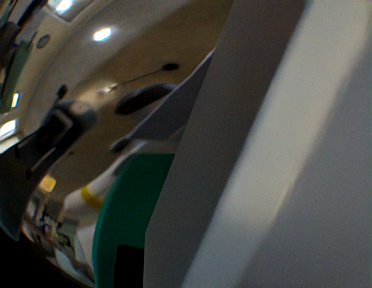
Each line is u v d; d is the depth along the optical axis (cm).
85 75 10.6
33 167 11.6
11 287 43.2
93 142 10.9
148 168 11.0
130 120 10.6
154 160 10.9
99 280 13.3
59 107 10.9
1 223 13.1
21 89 11.1
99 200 11.6
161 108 10.4
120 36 10.3
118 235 12.2
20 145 11.5
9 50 11.2
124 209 11.7
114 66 10.4
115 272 13.0
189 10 10.1
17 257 42.5
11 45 11.2
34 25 10.9
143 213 11.7
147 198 11.5
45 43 10.8
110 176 11.2
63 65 10.7
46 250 12.9
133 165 11.0
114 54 10.4
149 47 10.2
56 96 10.8
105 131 10.8
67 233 12.3
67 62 10.6
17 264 42.6
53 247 12.8
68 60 10.6
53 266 13.3
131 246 12.4
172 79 10.3
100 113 10.7
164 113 10.5
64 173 11.4
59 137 11.1
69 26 10.6
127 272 13.0
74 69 10.6
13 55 11.1
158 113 10.5
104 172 11.2
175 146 10.7
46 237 12.6
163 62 10.2
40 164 11.5
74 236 12.4
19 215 12.4
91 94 10.6
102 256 12.7
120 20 10.3
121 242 12.3
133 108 10.5
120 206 11.7
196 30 10.1
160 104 10.4
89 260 12.8
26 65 11.0
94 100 10.6
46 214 12.1
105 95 10.6
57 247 12.7
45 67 10.8
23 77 11.1
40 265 13.7
